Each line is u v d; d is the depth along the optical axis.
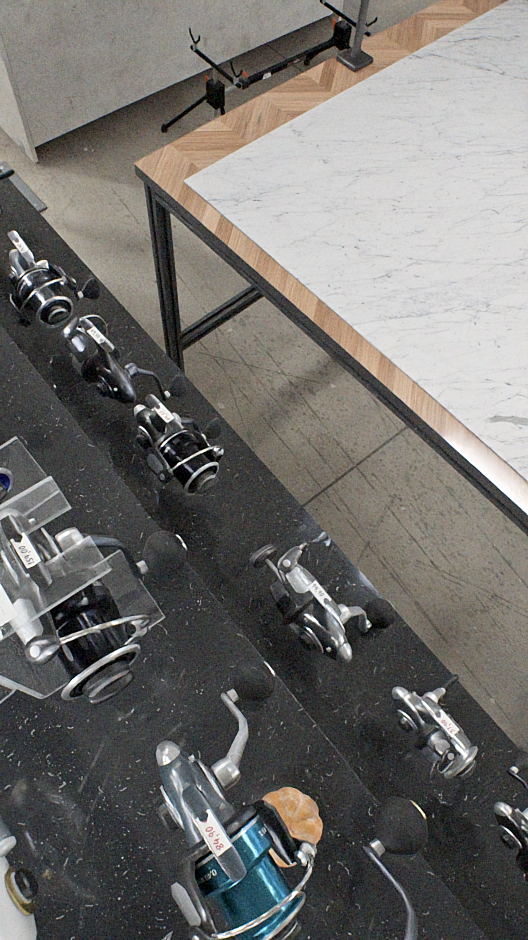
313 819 0.534
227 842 0.388
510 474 0.971
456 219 1.195
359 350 1.058
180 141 1.260
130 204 2.253
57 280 0.849
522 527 0.992
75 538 0.531
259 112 1.308
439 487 1.828
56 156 2.345
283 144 1.264
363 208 1.197
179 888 0.413
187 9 2.259
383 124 1.304
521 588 1.709
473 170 1.257
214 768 0.473
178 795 0.441
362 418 1.915
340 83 1.361
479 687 1.593
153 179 1.210
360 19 1.310
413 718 0.662
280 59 2.653
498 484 0.963
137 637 0.539
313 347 2.019
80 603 0.476
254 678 0.554
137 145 2.387
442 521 1.783
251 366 1.978
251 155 1.246
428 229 1.181
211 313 1.787
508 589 1.706
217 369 1.968
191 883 0.408
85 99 2.263
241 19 2.437
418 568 1.721
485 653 1.630
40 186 2.275
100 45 2.150
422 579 1.709
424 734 0.658
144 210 2.244
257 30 2.524
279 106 1.319
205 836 0.388
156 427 0.774
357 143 1.275
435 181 1.238
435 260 1.148
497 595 1.698
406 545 1.748
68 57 2.108
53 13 1.972
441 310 1.099
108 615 0.541
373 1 2.872
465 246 1.167
